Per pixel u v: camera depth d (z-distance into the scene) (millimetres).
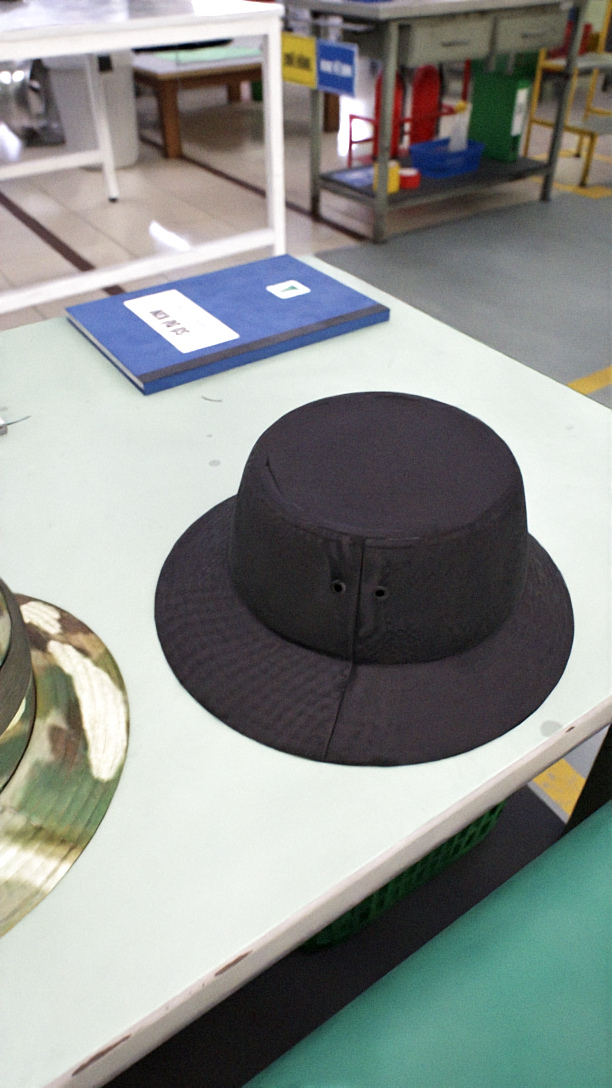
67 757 398
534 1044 302
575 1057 299
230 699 432
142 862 367
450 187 3109
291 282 895
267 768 406
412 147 3211
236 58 4120
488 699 423
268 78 2236
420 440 455
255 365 764
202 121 4840
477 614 415
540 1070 295
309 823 381
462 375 743
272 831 378
